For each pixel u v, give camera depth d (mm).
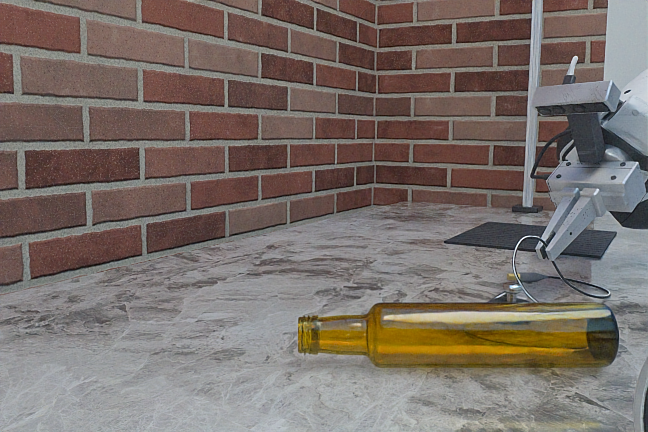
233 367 486
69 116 903
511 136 1606
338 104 1593
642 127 700
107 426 386
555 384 459
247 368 484
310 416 404
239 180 1263
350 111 1652
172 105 1083
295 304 666
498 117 1617
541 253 682
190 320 605
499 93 1609
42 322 592
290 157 1419
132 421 393
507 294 648
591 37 1488
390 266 861
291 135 1415
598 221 1334
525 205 1492
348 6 1599
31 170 857
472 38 1627
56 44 875
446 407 419
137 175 1026
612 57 1470
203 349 525
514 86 1589
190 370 479
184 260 885
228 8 1192
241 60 1238
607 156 726
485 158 1645
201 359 502
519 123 1593
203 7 1131
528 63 1566
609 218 1385
